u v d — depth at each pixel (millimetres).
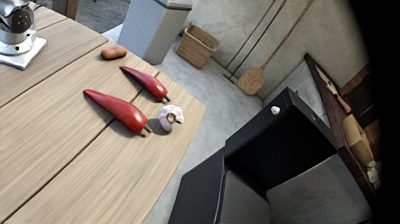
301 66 990
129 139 403
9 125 417
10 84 474
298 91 953
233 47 1604
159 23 1266
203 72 1732
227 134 1340
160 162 377
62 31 596
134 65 525
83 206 338
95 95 436
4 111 435
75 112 435
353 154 338
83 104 446
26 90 469
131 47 1642
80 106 443
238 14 1350
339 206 442
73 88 470
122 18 2167
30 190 353
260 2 1084
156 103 455
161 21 1247
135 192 348
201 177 920
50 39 571
